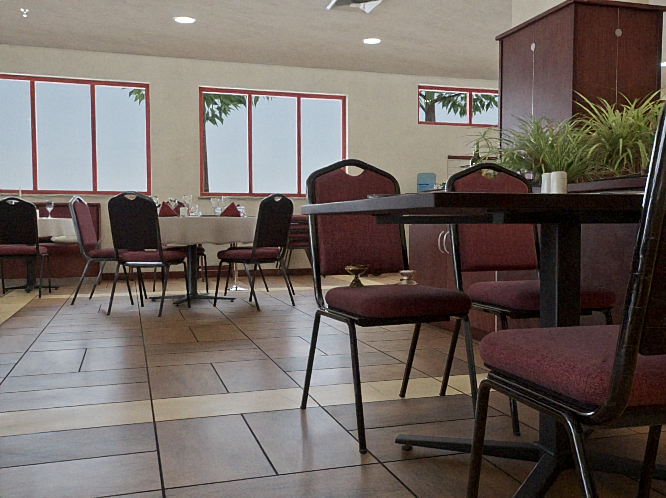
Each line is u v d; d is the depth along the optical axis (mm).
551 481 1672
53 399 2606
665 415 1074
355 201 1581
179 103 8285
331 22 6814
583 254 2739
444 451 1995
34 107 7865
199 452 1992
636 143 2601
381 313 1968
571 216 1779
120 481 1775
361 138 9025
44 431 2207
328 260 2372
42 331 4268
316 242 2385
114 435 2158
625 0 3761
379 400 2565
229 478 1788
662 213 876
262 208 5166
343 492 1693
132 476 1809
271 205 5235
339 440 2095
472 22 6839
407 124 9220
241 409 2447
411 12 6504
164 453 1986
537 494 1575
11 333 4185
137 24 6895
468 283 3835
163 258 4970
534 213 1680
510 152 3005
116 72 8050
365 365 3196
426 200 1206
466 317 2194
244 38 7395
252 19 6713
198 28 7024
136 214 4904
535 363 1152
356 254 2419
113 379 2931
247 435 2148
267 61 8434
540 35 3934
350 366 3174
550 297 1800
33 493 1704
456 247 2557
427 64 8616
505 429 2208
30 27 7031
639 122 2470
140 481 1773
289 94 8777
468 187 2605
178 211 6270
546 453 1804
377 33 7210
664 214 879
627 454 1978
